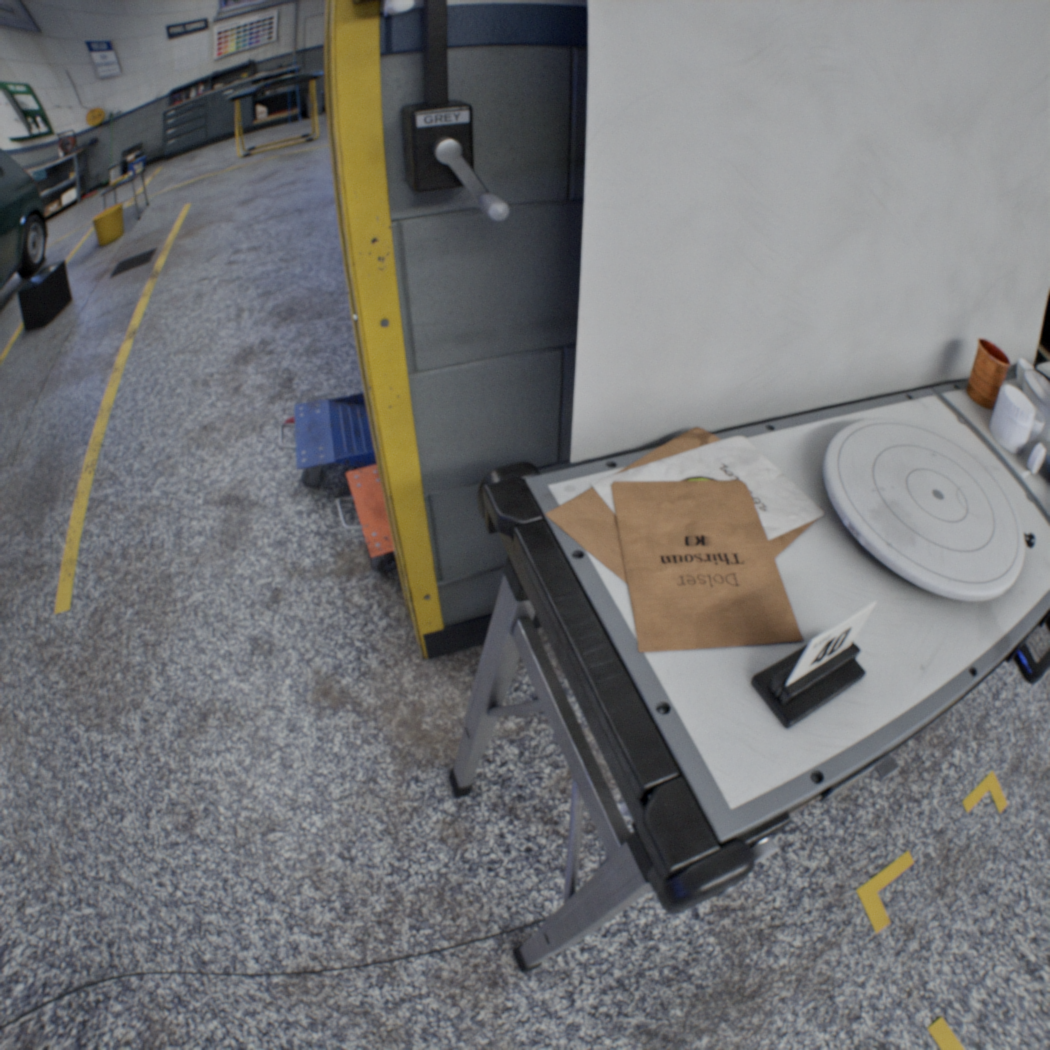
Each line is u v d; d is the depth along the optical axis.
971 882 0.835
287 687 1.252
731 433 0.769
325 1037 0.723
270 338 2.290
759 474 0.712
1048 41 0.523
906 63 0.485
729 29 0.443
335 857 1.002
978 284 0.816
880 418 0.749
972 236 0.734
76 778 1.032
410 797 1.094
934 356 0.897
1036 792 0.942
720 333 0.717
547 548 0.635
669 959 0.866
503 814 1.075
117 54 4.910
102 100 5.193
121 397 2.052
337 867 0.989
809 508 0.671
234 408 1.961
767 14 0.425
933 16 0.454
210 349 2.257
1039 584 0.582
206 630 1.345
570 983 0.844
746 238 0.636
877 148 0.585
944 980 0.713
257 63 6.035
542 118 0.672
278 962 0.834
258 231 3.256
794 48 0.465
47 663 1.236
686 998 0.803
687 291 0.661
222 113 6.022
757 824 0.436
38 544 1.521
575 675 0.567
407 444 0.932
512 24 0.566
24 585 1.406
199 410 1.962
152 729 1.154
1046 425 0.790
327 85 0.632
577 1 0.555
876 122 0.554
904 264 0.735
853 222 0.661
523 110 0.657
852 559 0.621
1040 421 0.776
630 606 0.583
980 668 0.512
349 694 1.246
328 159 4.538
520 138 0.683
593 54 0.447
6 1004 0.696
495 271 0.799
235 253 3.018
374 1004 0.797
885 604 0.578
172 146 6.028
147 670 1.258
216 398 2.008
